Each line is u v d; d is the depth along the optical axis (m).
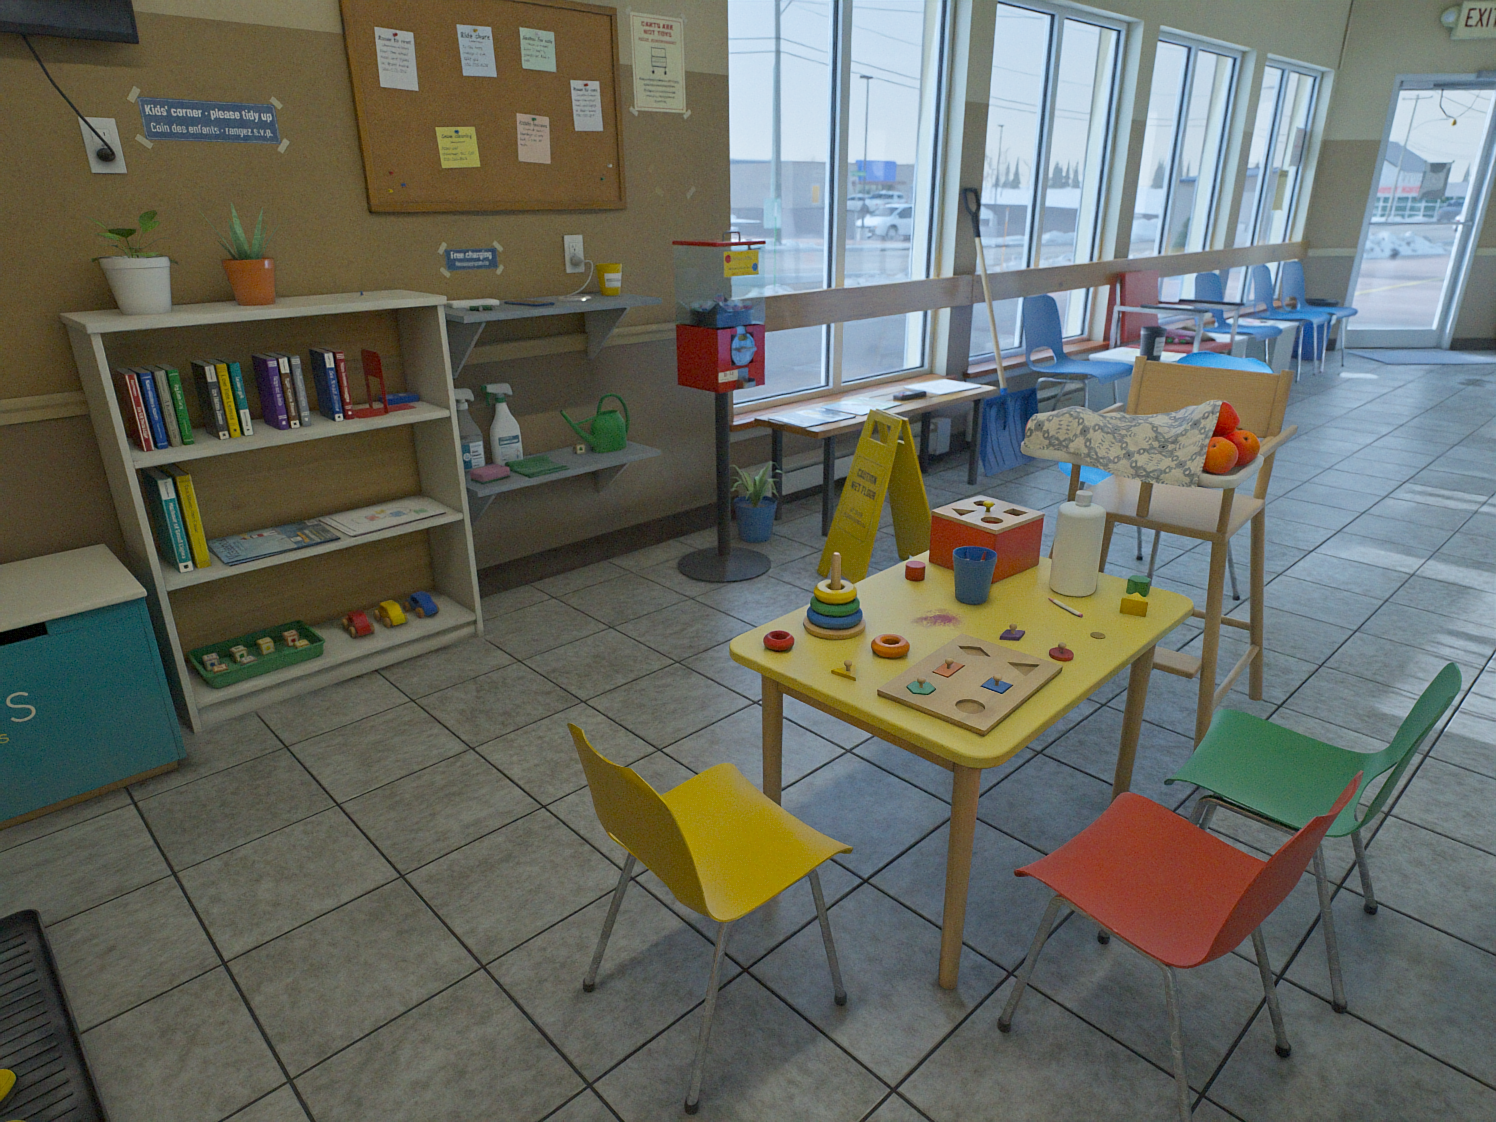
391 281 2.636
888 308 4.100
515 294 2.909
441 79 2.574
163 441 2.180
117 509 2.292
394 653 2.668
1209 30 5.563
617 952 1.646
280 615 2.657
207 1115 1.357
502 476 2.816
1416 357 7.537
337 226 2.500
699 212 3.317
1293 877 1.205
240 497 2.501
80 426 2.222
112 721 2.049
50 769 1.990
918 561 1.946
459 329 2.709
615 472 3.207
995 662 1.568
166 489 2.189
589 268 3.067
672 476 3.556
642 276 3.220
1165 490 2.270
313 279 2.493
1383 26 7.039
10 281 2.064
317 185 2.440
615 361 3.236
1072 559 1.820
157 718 2.111
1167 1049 1.453
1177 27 5.293
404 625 2.727
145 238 2.214
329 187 2.461
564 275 3.011
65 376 2.177
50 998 1.548
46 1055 1.445
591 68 2.874
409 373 2.701
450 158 2.647
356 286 2.574
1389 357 7.544
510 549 3.142
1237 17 5.767
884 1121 1.343
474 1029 1.495
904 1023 1.502
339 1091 1.392
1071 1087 1.392
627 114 3.015
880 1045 1.463
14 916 1.699
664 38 3.035
